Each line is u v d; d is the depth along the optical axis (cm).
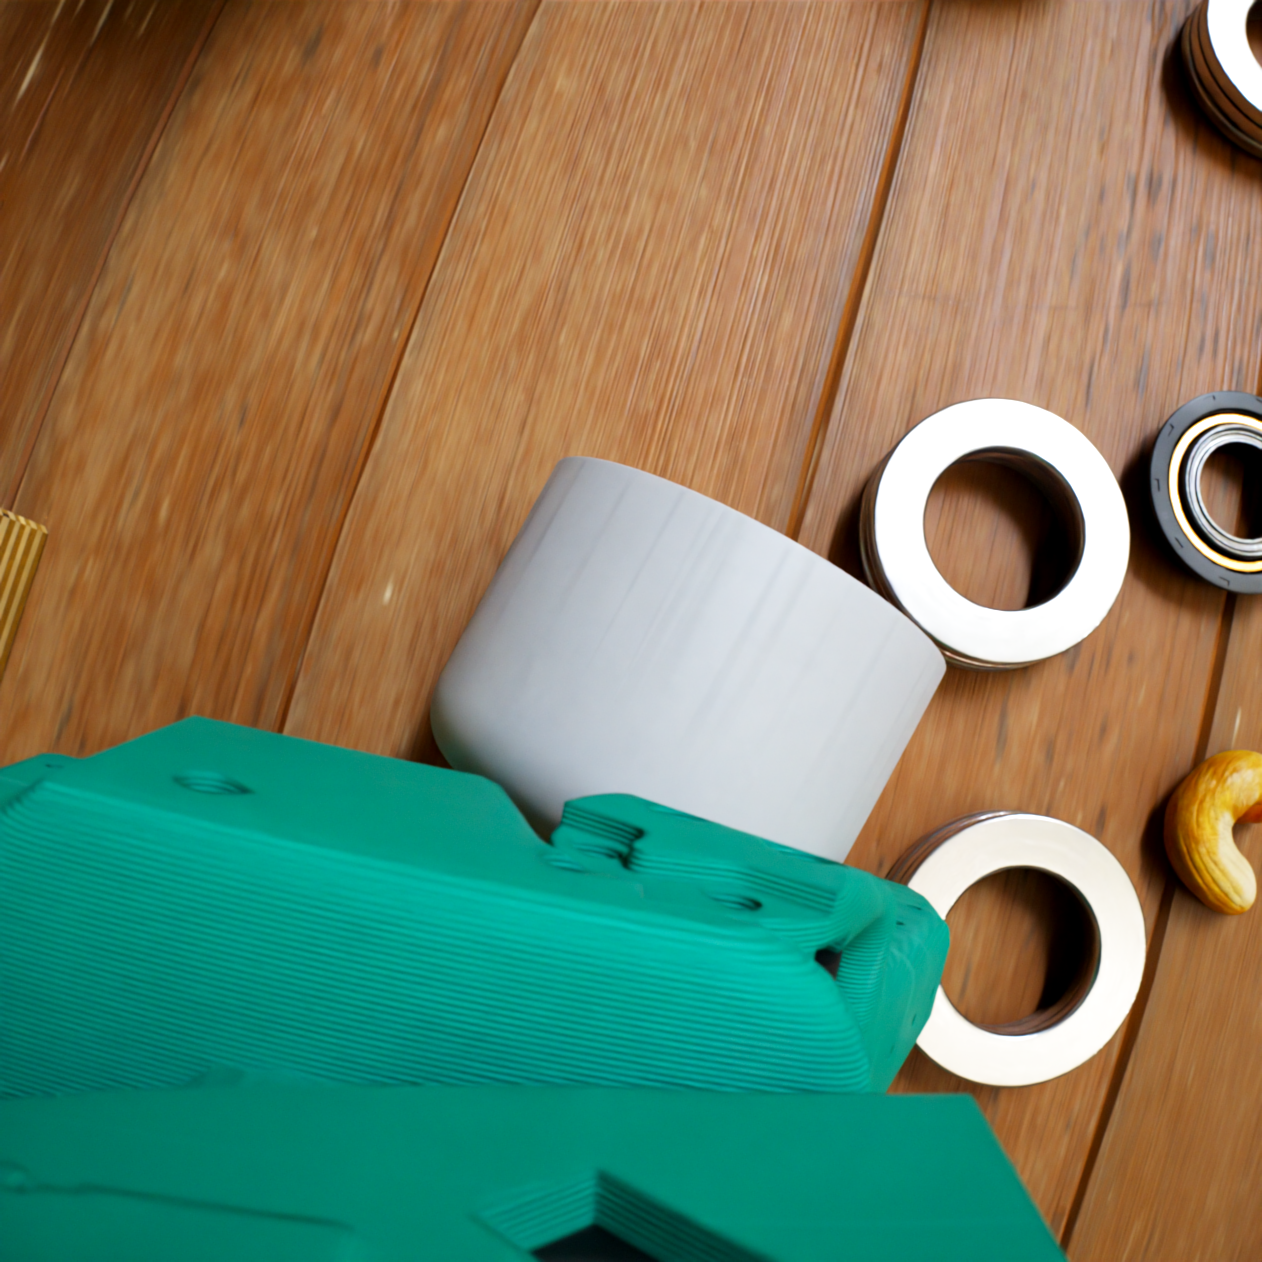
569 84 18.4
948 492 17.6
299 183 18.2
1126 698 17.2
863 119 18.4
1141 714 17.2
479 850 5.9
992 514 17.6
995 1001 16.6
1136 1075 16.5
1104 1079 16.5
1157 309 18.0
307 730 17.1
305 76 18.4
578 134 18.3
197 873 5.2
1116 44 18.7
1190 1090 16.5
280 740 7.3
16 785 7.4
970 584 17.4
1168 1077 16.5
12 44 18.6
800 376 17.8
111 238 18.1
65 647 17.2
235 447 17.6
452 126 18.3
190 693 17.1
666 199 18.2
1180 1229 16.2
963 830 15.9
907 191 18.2
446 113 18.4
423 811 6.4
